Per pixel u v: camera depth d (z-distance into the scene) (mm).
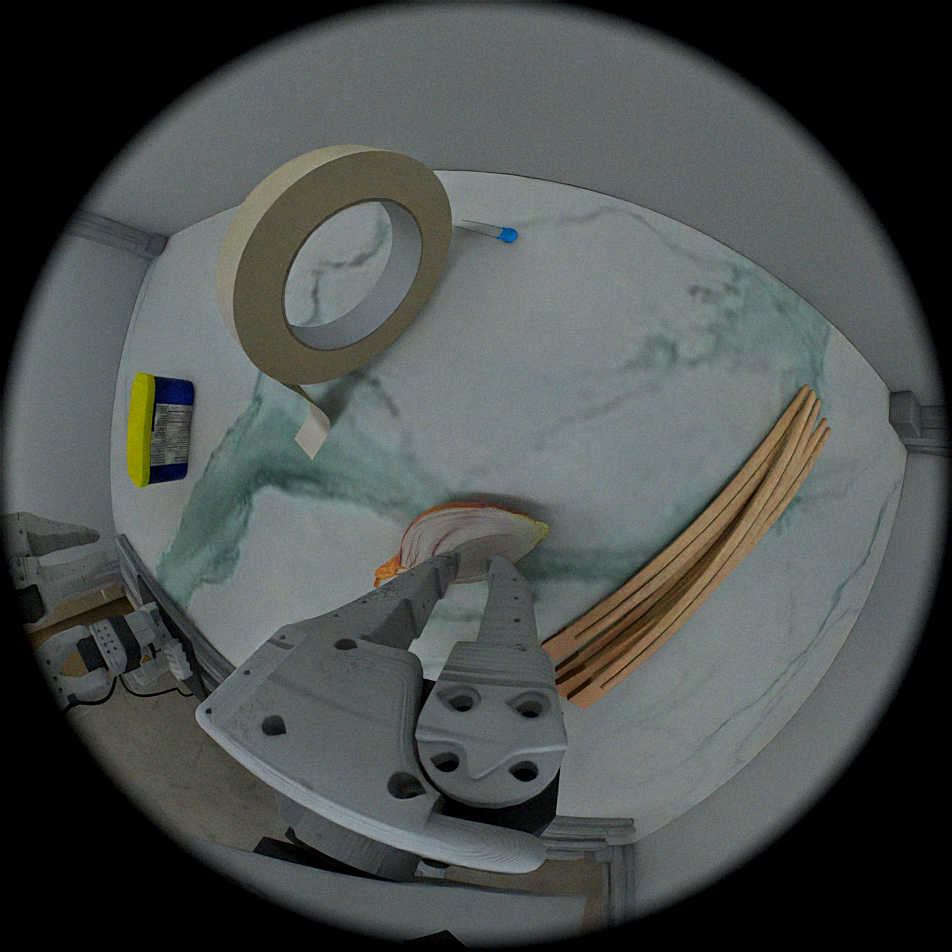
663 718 134
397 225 99
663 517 128
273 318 76
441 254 116
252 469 173
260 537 177
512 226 127
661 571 123
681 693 131
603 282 122
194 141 58
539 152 98
